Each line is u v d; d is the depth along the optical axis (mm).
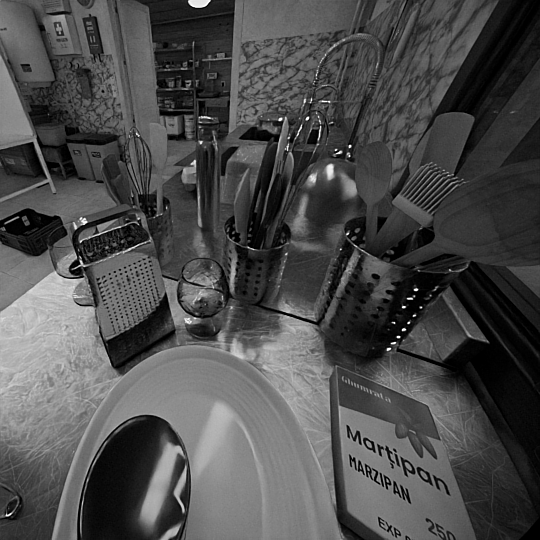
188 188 878
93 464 178
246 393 312
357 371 343
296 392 323
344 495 231
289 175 284
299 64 2110
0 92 2616
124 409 301
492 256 209
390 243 293
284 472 254
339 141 1394
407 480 237
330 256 551
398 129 742
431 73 632
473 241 219
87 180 3466
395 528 216
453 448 281
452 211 225
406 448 254
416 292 280
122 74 2887
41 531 242
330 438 285
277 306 441
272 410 292
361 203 647
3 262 1963
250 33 2145
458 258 277
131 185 516
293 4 1947
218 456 268
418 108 649
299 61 2100
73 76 3132
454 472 267
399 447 254
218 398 312
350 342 358
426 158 301
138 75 3118
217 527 231
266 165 394
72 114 3349
